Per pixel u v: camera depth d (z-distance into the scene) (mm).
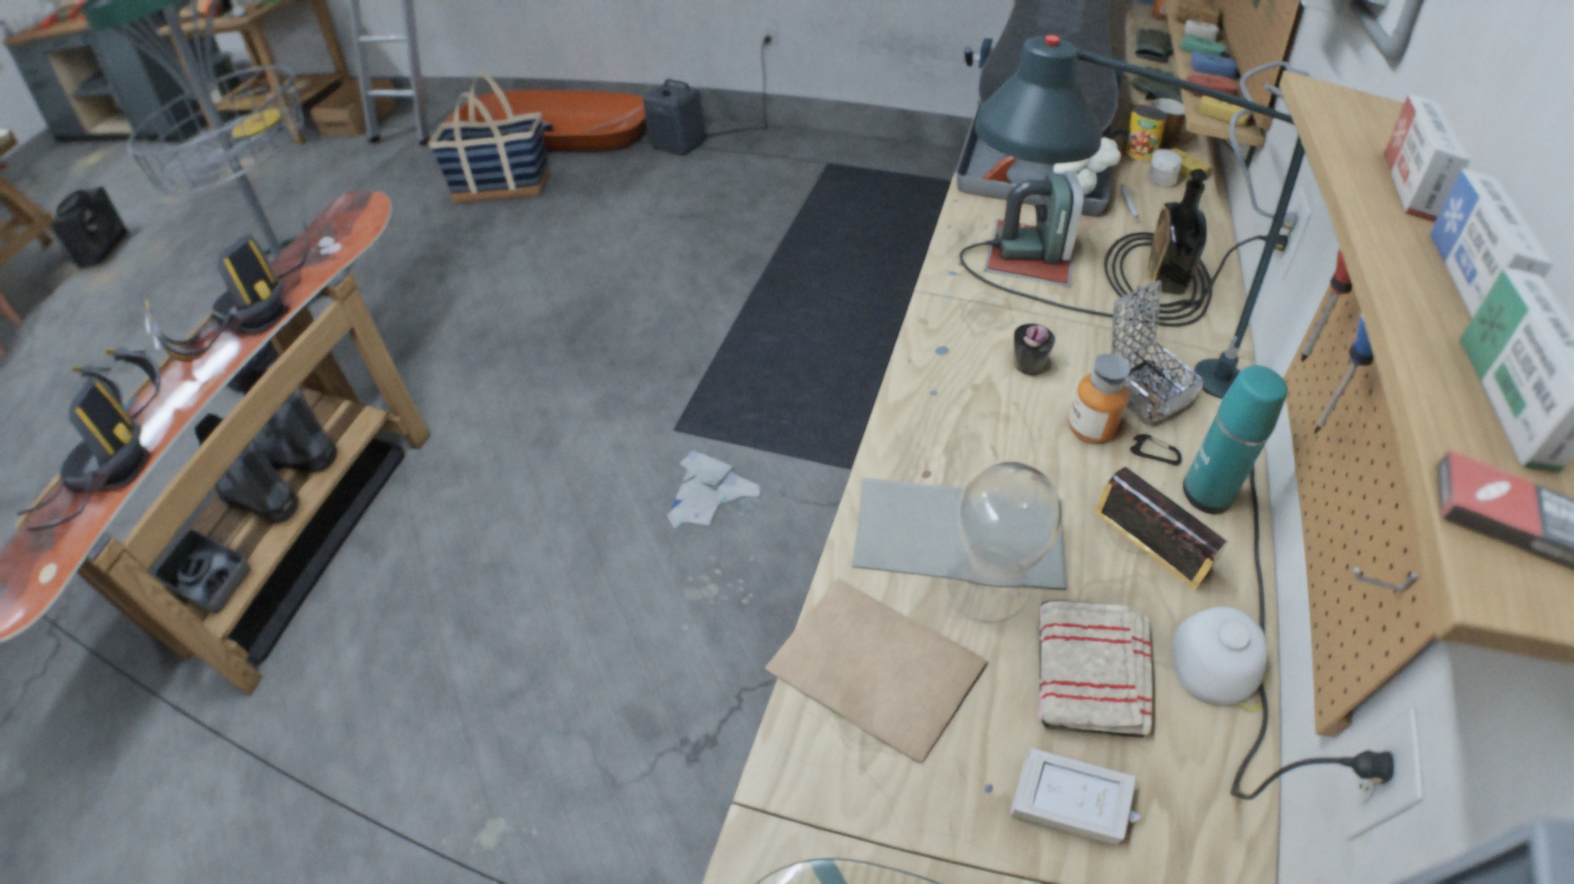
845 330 2613
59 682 1719
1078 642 863
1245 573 948
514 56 3685
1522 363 376
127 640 1828
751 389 2440
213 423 1750
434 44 3736
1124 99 1852
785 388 2441
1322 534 787
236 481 1764
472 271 2904
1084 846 738
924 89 3281
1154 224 1469
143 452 1426
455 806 1597
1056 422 1127
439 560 2039
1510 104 535
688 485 2203
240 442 1628
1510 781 409
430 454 2291
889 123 3449
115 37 3488
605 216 3118
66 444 2344
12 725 1613
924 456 1089
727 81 3511
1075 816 740
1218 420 928
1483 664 478
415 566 2025
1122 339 1129
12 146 2882
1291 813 722
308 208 3324
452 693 1783
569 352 2578
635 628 1910
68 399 2509
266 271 1630
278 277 1732
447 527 2112
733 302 2728
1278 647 877
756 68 3424
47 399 2515
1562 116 459
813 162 3361
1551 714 388
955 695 849
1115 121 1765
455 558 2044
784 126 3597
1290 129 1180
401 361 2575
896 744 817
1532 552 331
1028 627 913
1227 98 836
